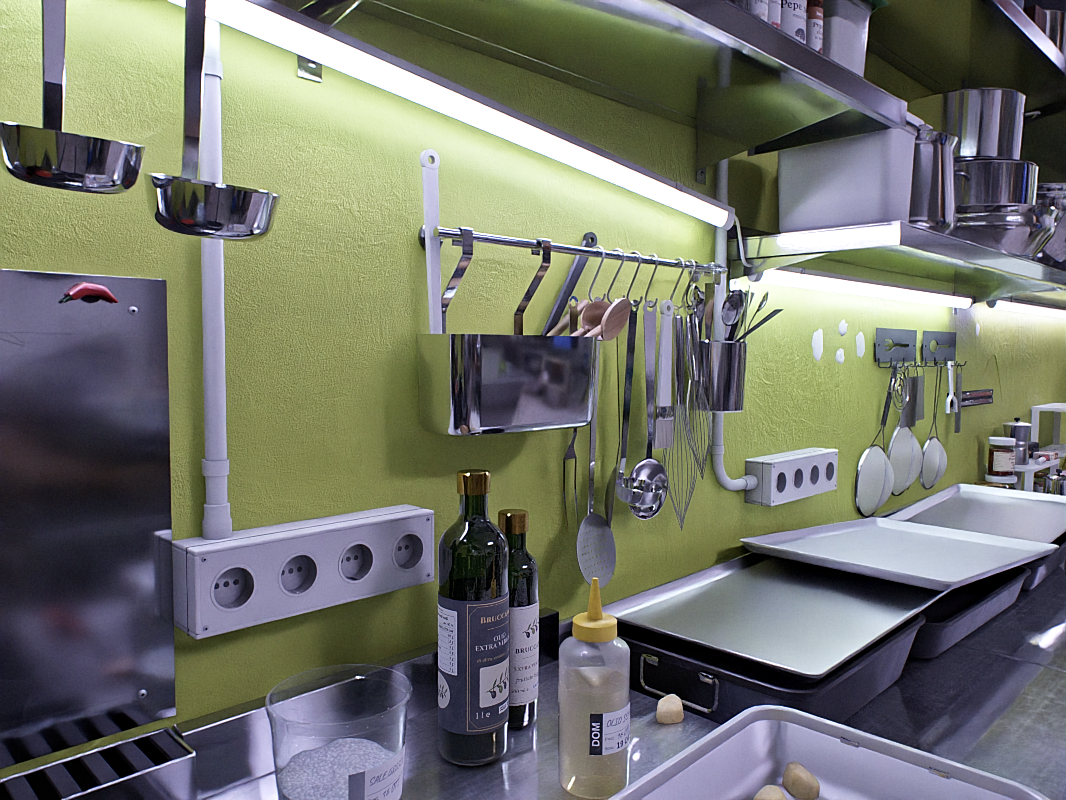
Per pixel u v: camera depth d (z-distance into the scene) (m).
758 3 0.947
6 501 0.658
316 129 0.841
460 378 0.869
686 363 1.281
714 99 1.163
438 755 0.838
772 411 1.544
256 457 0.811
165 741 0.725
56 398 0.680
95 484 0.705
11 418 0.658
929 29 1.647
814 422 1.670
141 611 0.737
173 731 0.750
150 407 0.734
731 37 0.852
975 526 1.795
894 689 1.125
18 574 0.666
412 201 0.931
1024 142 2.128
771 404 1.540
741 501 1.478
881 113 1.123
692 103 1.182
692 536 1.370
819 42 1.055
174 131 0.740
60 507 0.686
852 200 1.263
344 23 0.859
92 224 0.696
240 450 0.799
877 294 1.741
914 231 1.227
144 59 0.719
